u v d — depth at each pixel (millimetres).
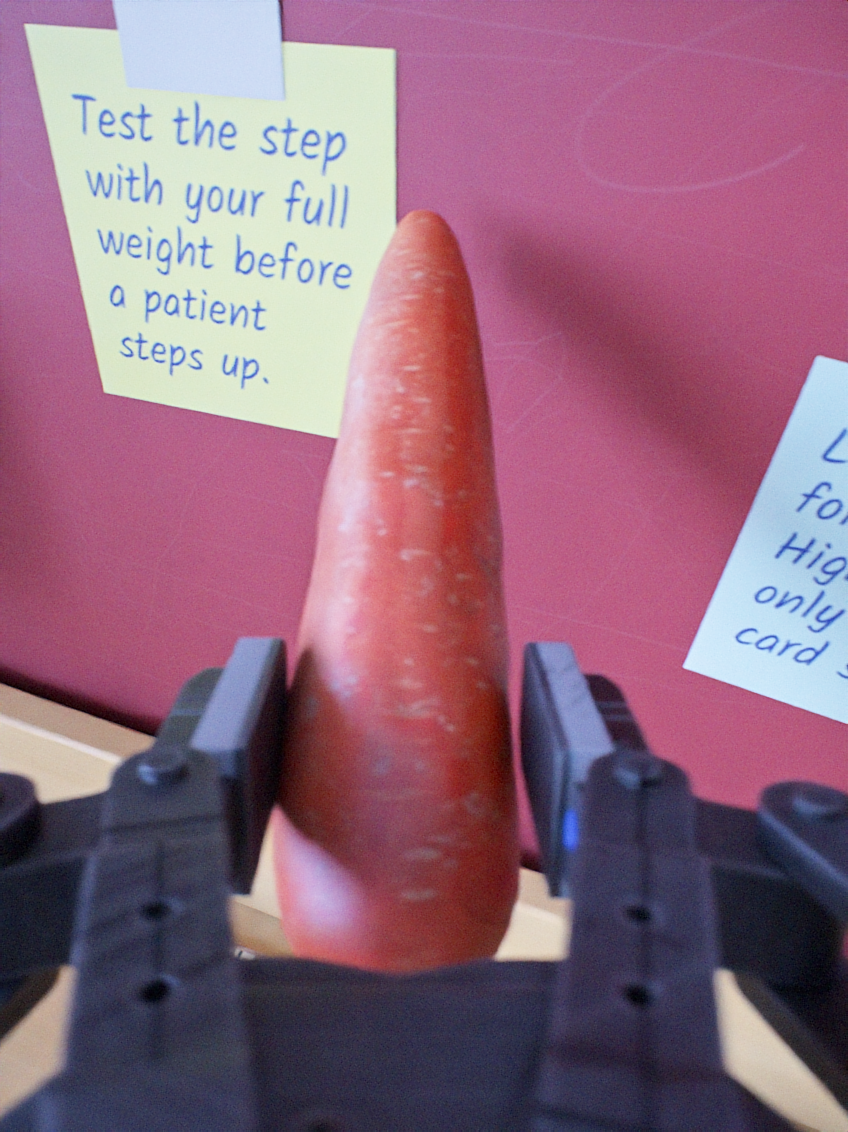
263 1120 63
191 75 220
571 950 70
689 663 267
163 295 259
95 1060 60
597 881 78
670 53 183
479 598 148
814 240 193
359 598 142
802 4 171
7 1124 62
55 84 234
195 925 72
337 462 164
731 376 216
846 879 87
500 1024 71
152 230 248
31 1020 345
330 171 221
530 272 218
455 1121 63
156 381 277
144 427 291
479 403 171
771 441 221
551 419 238
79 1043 61
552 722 118
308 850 127
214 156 230
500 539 162
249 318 253
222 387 270
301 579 304
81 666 378
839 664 249
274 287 245
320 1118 62
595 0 183
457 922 124
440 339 172
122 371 280
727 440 225
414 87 204
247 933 378
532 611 277
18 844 94
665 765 107
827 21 171
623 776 102
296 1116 63
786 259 197
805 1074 314
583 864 81
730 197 194
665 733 286
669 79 186
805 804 97
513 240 216
